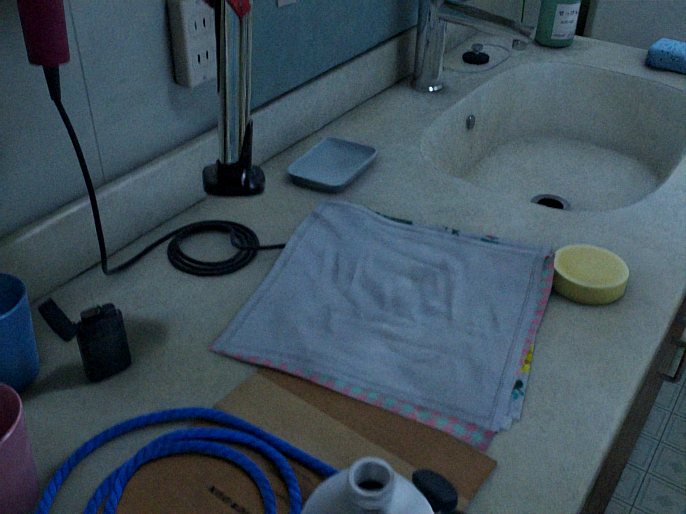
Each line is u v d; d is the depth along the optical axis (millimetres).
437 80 1139
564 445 575
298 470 546
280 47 899
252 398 605
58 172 700
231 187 555
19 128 649
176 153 807
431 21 1081
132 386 620
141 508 518
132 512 515
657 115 1189
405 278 742
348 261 764
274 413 592
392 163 951
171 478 539
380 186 902
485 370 635
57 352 653
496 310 702
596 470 562
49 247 700
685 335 1801
